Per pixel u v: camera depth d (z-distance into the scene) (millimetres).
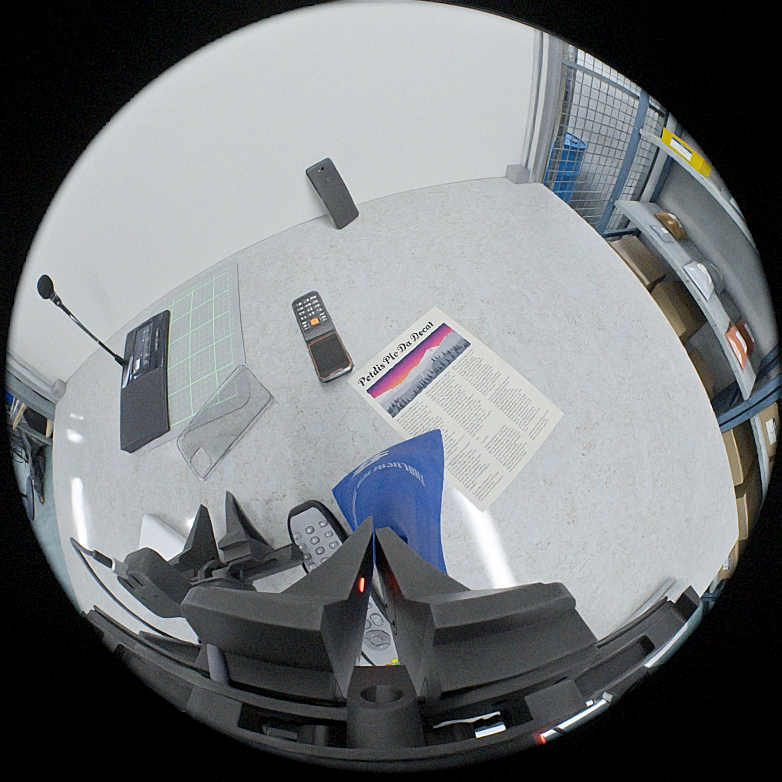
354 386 347
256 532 234
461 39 197
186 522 293
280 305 407
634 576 218
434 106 336
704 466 250
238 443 331
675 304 801
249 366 371
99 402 381
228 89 194
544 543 260
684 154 330
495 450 306
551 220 450
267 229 463
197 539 214
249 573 188
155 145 207
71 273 261
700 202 527
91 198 191
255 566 191
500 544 267
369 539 91
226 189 353
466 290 390
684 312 784
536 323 363
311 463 316
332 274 421
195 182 310
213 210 374
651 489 260
